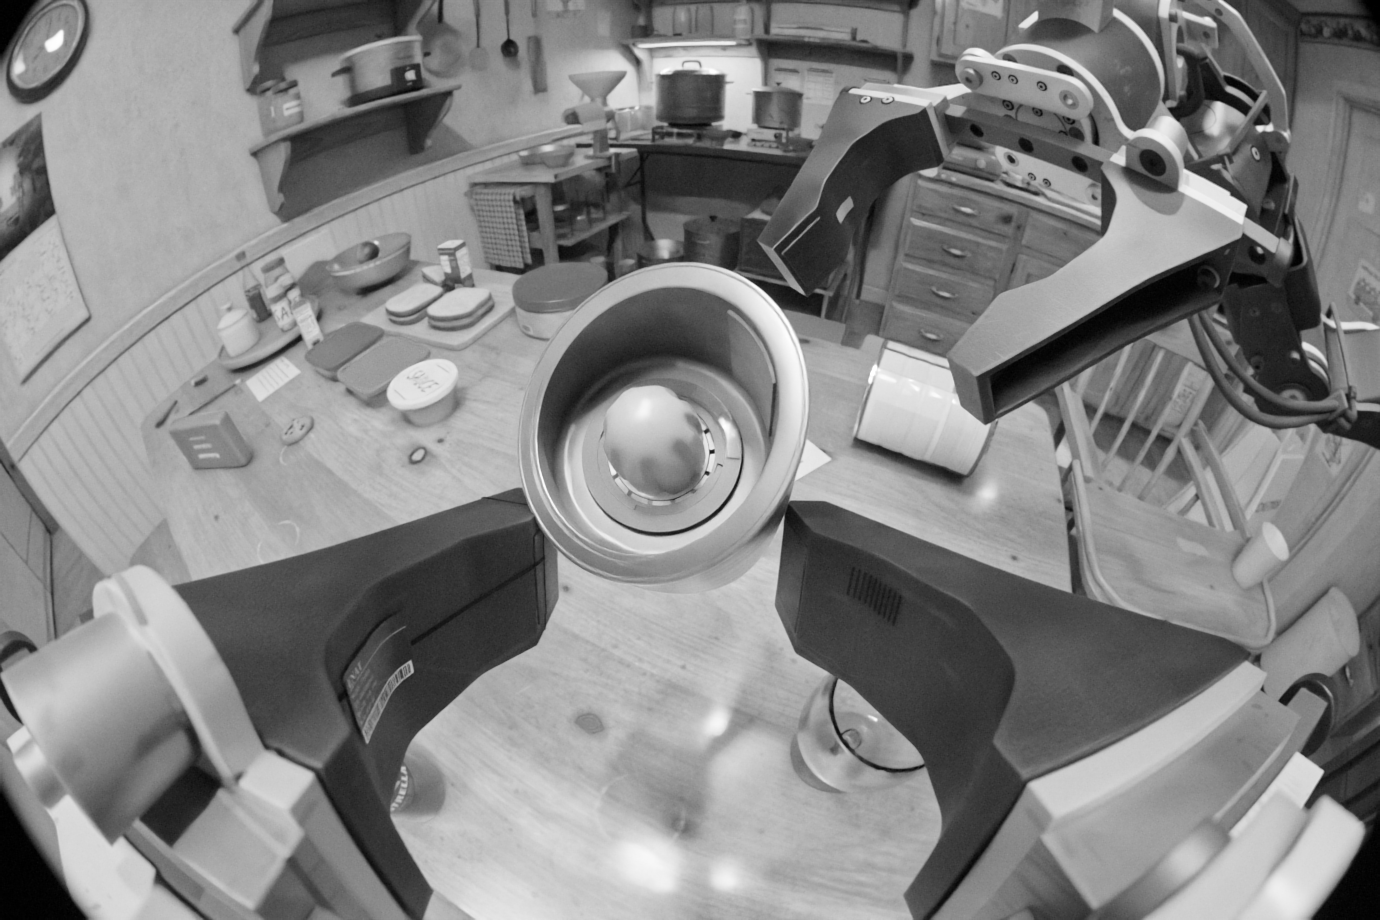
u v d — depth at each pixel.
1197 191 0.064
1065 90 0.086
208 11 0.412
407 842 0.229
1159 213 0.068
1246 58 0.570
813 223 0.137
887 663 0.063
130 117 0.378
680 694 0.357
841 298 2.592
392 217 1.355
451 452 0.569
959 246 1.631
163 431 0.579
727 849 0.257
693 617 0.414
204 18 0.415
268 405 0.643
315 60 0.823
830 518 0.087
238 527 0.442
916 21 1.536
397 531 0.063
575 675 0.366
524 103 1.676
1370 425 0.072
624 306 0.076
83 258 0.406
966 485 0.534
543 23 1.531
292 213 1.006
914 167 0.148
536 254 1.879
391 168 1.272
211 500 0.469
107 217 0.440
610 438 0.072
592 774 0.301
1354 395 0.079
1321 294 0.669
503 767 0.297
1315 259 0.667
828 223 0.140
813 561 0.079
